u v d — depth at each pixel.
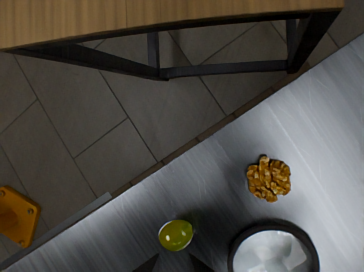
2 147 1.446
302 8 0.342
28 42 0.441
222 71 1.013
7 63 1.402
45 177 1.388
